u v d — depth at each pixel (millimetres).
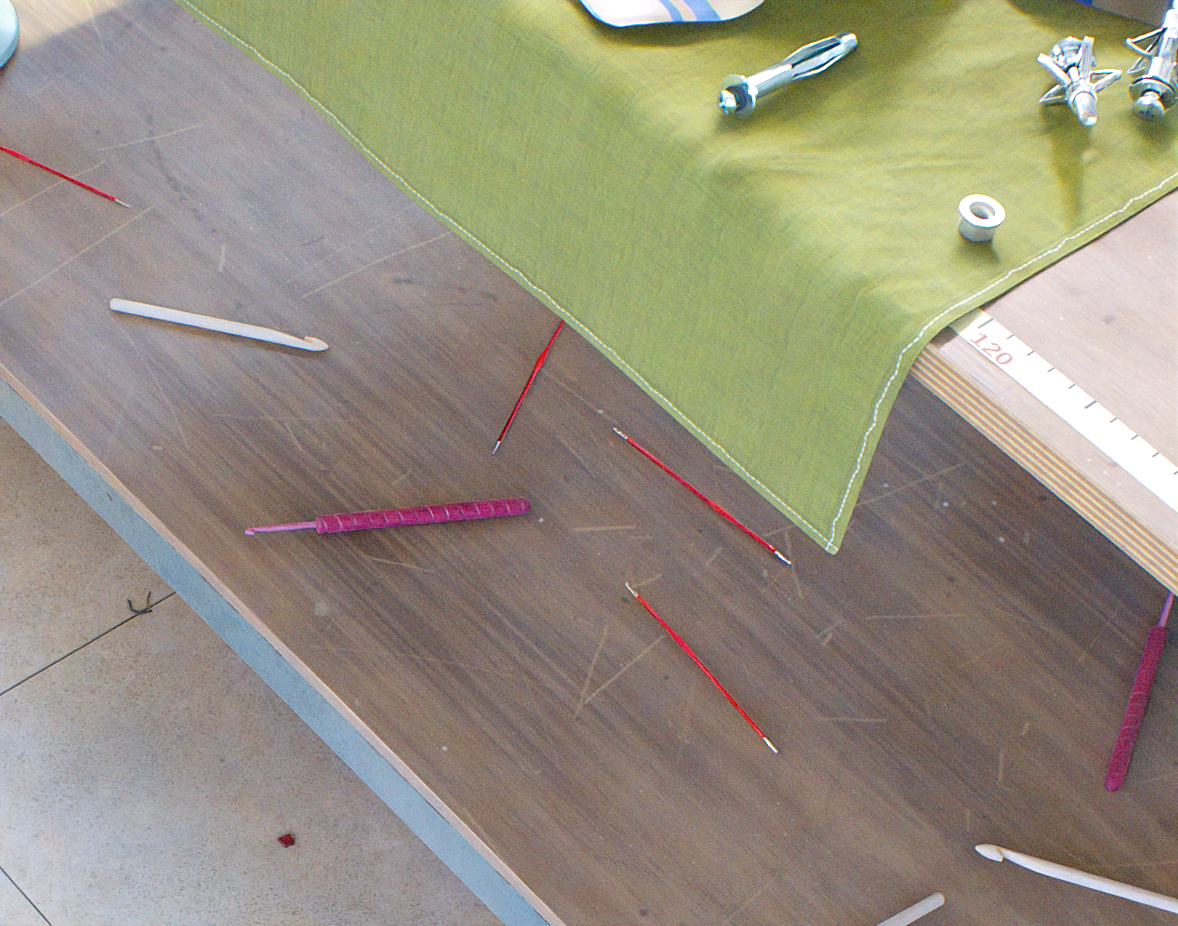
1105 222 954
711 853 1504
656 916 1478
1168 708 1581
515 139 1028
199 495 1636
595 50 987
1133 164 974
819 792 1532
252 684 1823
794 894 1491
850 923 1482
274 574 1603
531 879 1488
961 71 999
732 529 1642
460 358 1713
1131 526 879
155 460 1650
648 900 1484
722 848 1506
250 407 1679
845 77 992
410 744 1537
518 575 1612
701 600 1609
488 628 1588
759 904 1486
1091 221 954
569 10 999
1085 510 893
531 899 1488
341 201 1792
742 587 1616
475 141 1049
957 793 1537
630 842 1506
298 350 1710
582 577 1614
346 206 1789
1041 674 1590
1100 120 988
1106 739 1565
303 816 1763
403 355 1712
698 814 1519
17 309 1719
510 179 1045
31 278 1736
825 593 1617
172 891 1725
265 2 1119
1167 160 977
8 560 1874
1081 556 1646
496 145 1040
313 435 1669
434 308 1738
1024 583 1631
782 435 990
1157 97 979
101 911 1714
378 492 1644
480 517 1631
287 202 1789
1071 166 971
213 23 1159
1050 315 926
